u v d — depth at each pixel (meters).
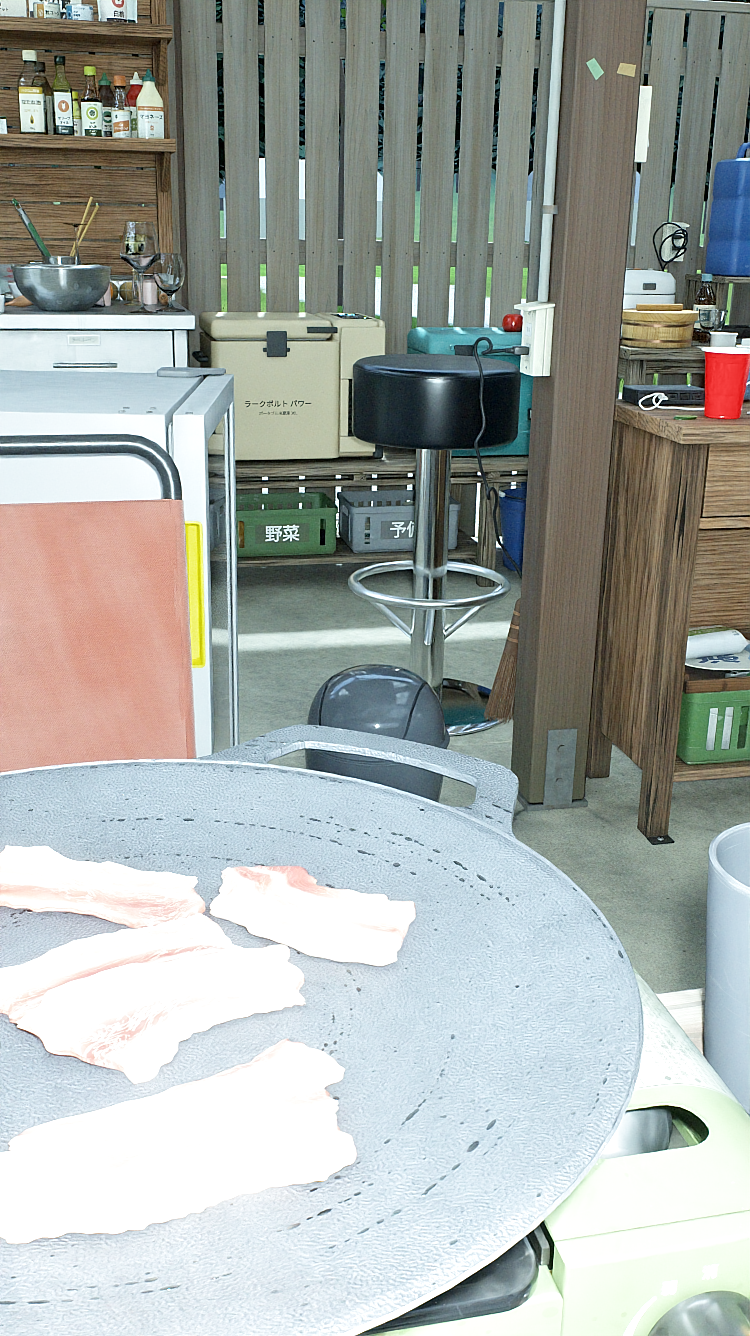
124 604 1.498
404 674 2.254
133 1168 0.352
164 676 1.510
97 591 1.492
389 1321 0.374
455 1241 0.314
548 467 2.366
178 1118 0.365
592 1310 0.394
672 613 2.332
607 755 2.729
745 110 4.400
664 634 2.349
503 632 3.715
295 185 4.153
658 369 4.011
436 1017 0.427
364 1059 0.410
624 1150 0.472
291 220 4.185
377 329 3.882
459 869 0.506
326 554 4.132
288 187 4.150
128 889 0.501
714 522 2.298
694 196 4.456
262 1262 0.318
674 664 2.367
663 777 2.440
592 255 2.252
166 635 1.506
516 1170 0.341
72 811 0.553
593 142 2.190
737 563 2.675
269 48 4.007
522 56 4.182
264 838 0.541
